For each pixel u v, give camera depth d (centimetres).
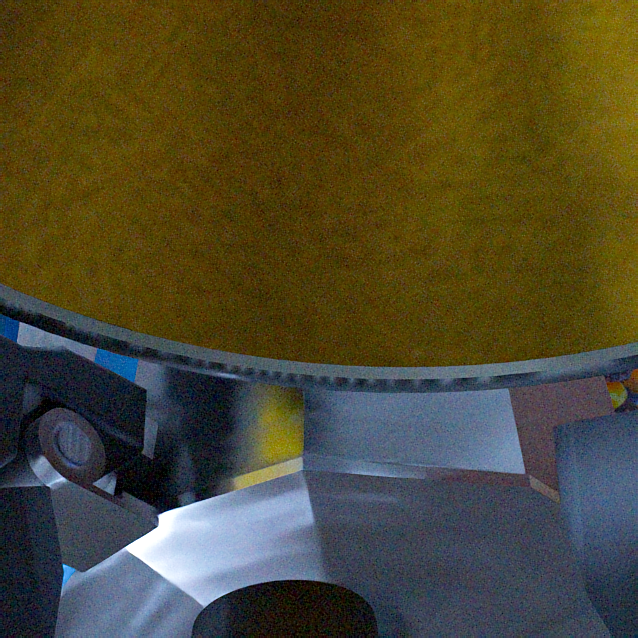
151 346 14.1
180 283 14.1
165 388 23.3
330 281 14.4
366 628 8.7
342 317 14.4
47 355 21.5
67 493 20.9
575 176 14.4
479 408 22.1
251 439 21.7
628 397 35.3
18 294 13.6
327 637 8.2
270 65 14.4
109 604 22.8
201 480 21.7
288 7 14.5
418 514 21.4
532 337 14.4
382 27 14.6
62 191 13.8
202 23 14.3
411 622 22.6
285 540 21.6
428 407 22.0
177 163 14.2
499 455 21.6
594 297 14.3
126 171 14.0
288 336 14.3
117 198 14.0
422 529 21.6
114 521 21.4
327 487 21.0
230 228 14.3
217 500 21.3
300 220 14.4
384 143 14.5
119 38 14.0
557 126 14.4
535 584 22.4
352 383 14.4
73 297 13.8
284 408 21.8
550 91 14.5
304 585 8.7
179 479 21.9
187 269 14.2
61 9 13.7
